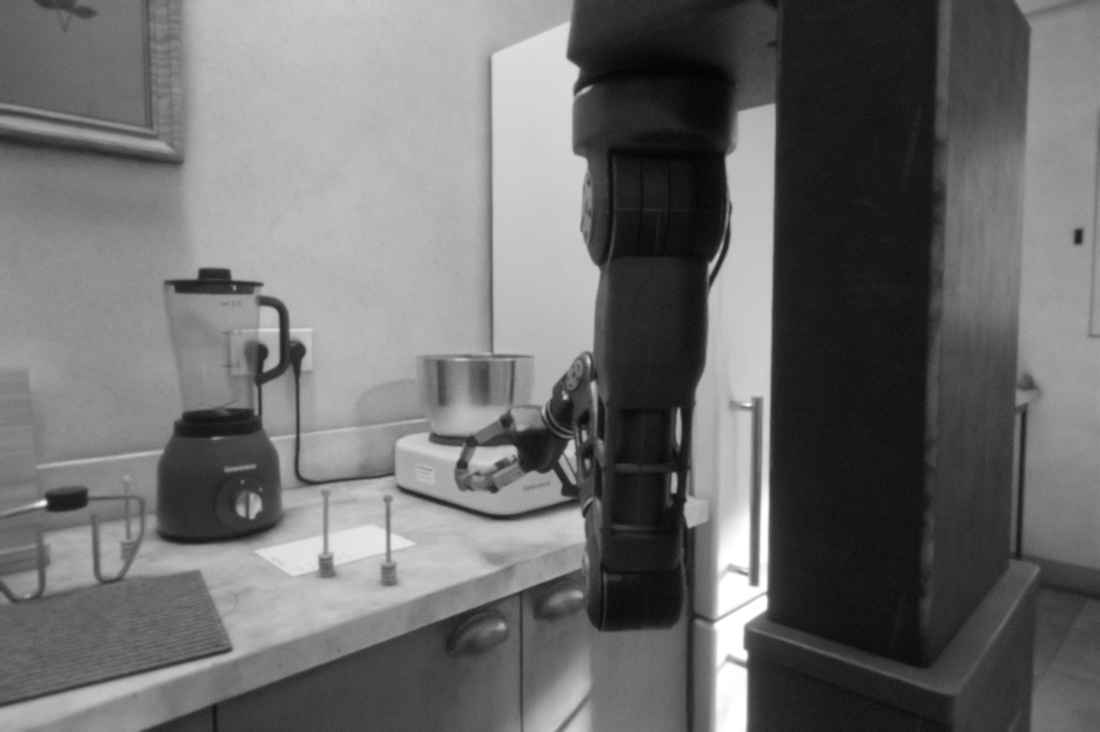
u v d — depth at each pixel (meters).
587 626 1.074
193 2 1.173
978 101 0.372
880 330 0.352
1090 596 3.081
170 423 1.176
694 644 1.283
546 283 1.518
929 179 0.334
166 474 0.988
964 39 0.346
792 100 0.378
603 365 0.559
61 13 1.035
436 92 1.526
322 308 1.360
